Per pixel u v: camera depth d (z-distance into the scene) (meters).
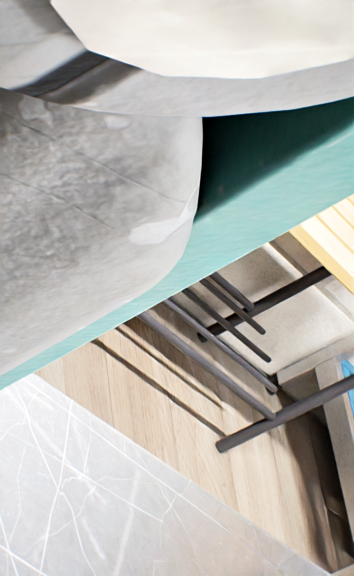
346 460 2.630
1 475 0.285
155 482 0.340
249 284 2.639
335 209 2.271
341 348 2.767
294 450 2.811
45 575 0.281
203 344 2.674
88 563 0.297
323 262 2.134
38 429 0.306
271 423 2.462
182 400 2.480
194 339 2.649
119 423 2.243
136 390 2.348
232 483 2.494
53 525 0.293
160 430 2.353
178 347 2.270
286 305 2.699
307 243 2.097
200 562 0.340
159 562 0.323
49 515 0.293
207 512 0.356
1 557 0.271
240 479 2.530
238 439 2.488
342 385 2.408
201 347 2.659
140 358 2.417
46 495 0.296
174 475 0.350
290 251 2.582
